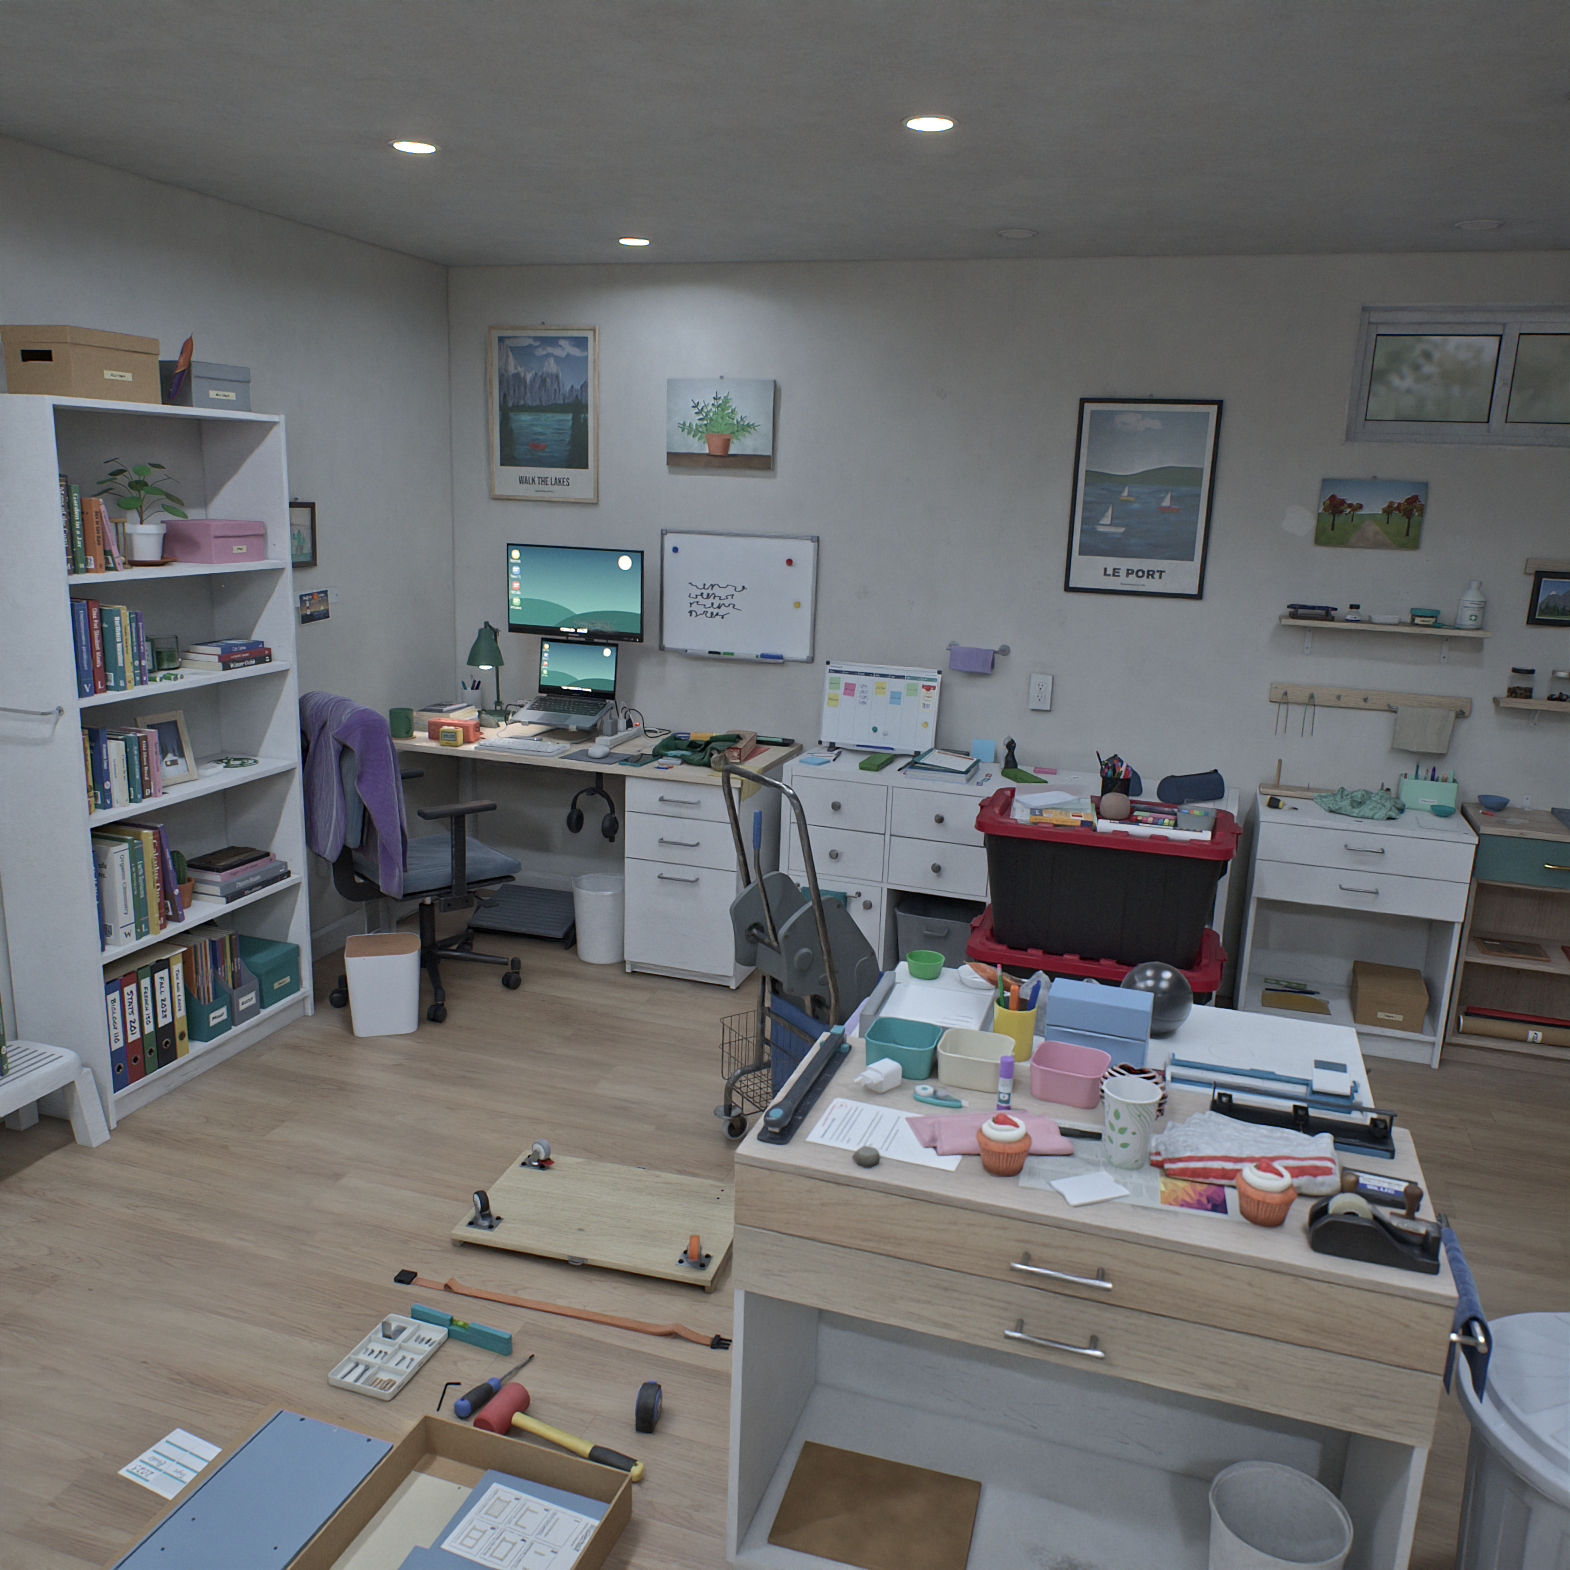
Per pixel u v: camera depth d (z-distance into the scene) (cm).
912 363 437.8
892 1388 232.8
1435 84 230.6
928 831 424.0
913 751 452.2
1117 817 376.5
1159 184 313.3
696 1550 208.8
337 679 446.6
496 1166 321.2
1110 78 234.1
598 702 474.0
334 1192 307.1
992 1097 201.0
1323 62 221.2
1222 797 409.0
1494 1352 181.3
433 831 513.6
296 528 417.1
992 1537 203.9
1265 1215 167.5
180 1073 355.9
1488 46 210.5
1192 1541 204.6
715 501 469.2
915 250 414.5
